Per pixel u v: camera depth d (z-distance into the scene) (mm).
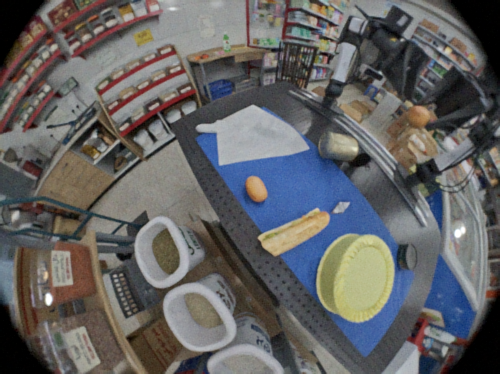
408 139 677
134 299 558
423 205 291
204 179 388
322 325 188
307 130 477
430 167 200
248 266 889
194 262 521
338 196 347
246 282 765
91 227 977
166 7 433
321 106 532
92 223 1004
